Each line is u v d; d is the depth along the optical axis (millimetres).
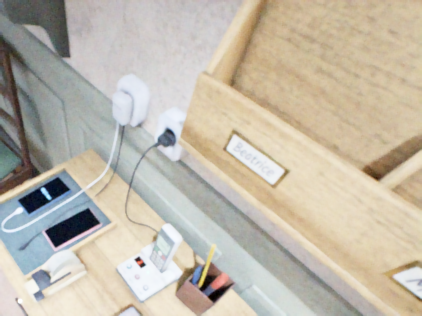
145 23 439
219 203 506
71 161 787
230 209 495
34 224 687
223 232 564
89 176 760
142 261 608
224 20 340
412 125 248
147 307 594
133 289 589
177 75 444
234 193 482
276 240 462
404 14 218
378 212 251
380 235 260
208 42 372
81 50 624
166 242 490
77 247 643
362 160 293
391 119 257
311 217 308
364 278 296
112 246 662
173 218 695
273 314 567
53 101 914
